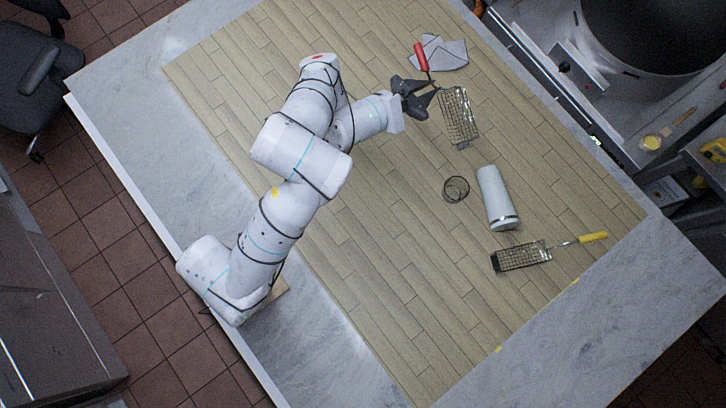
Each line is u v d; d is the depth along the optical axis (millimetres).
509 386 1437
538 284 1511
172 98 1651
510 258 1528
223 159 1600
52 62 1901
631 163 1889
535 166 1607
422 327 1474
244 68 1681
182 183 1577
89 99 1646
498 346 1464
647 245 1548
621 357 1462
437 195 1578
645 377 2248
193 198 1566
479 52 1709
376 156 1608
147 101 1647
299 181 901
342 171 895
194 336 2266
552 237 1549
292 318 1477
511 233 1550
